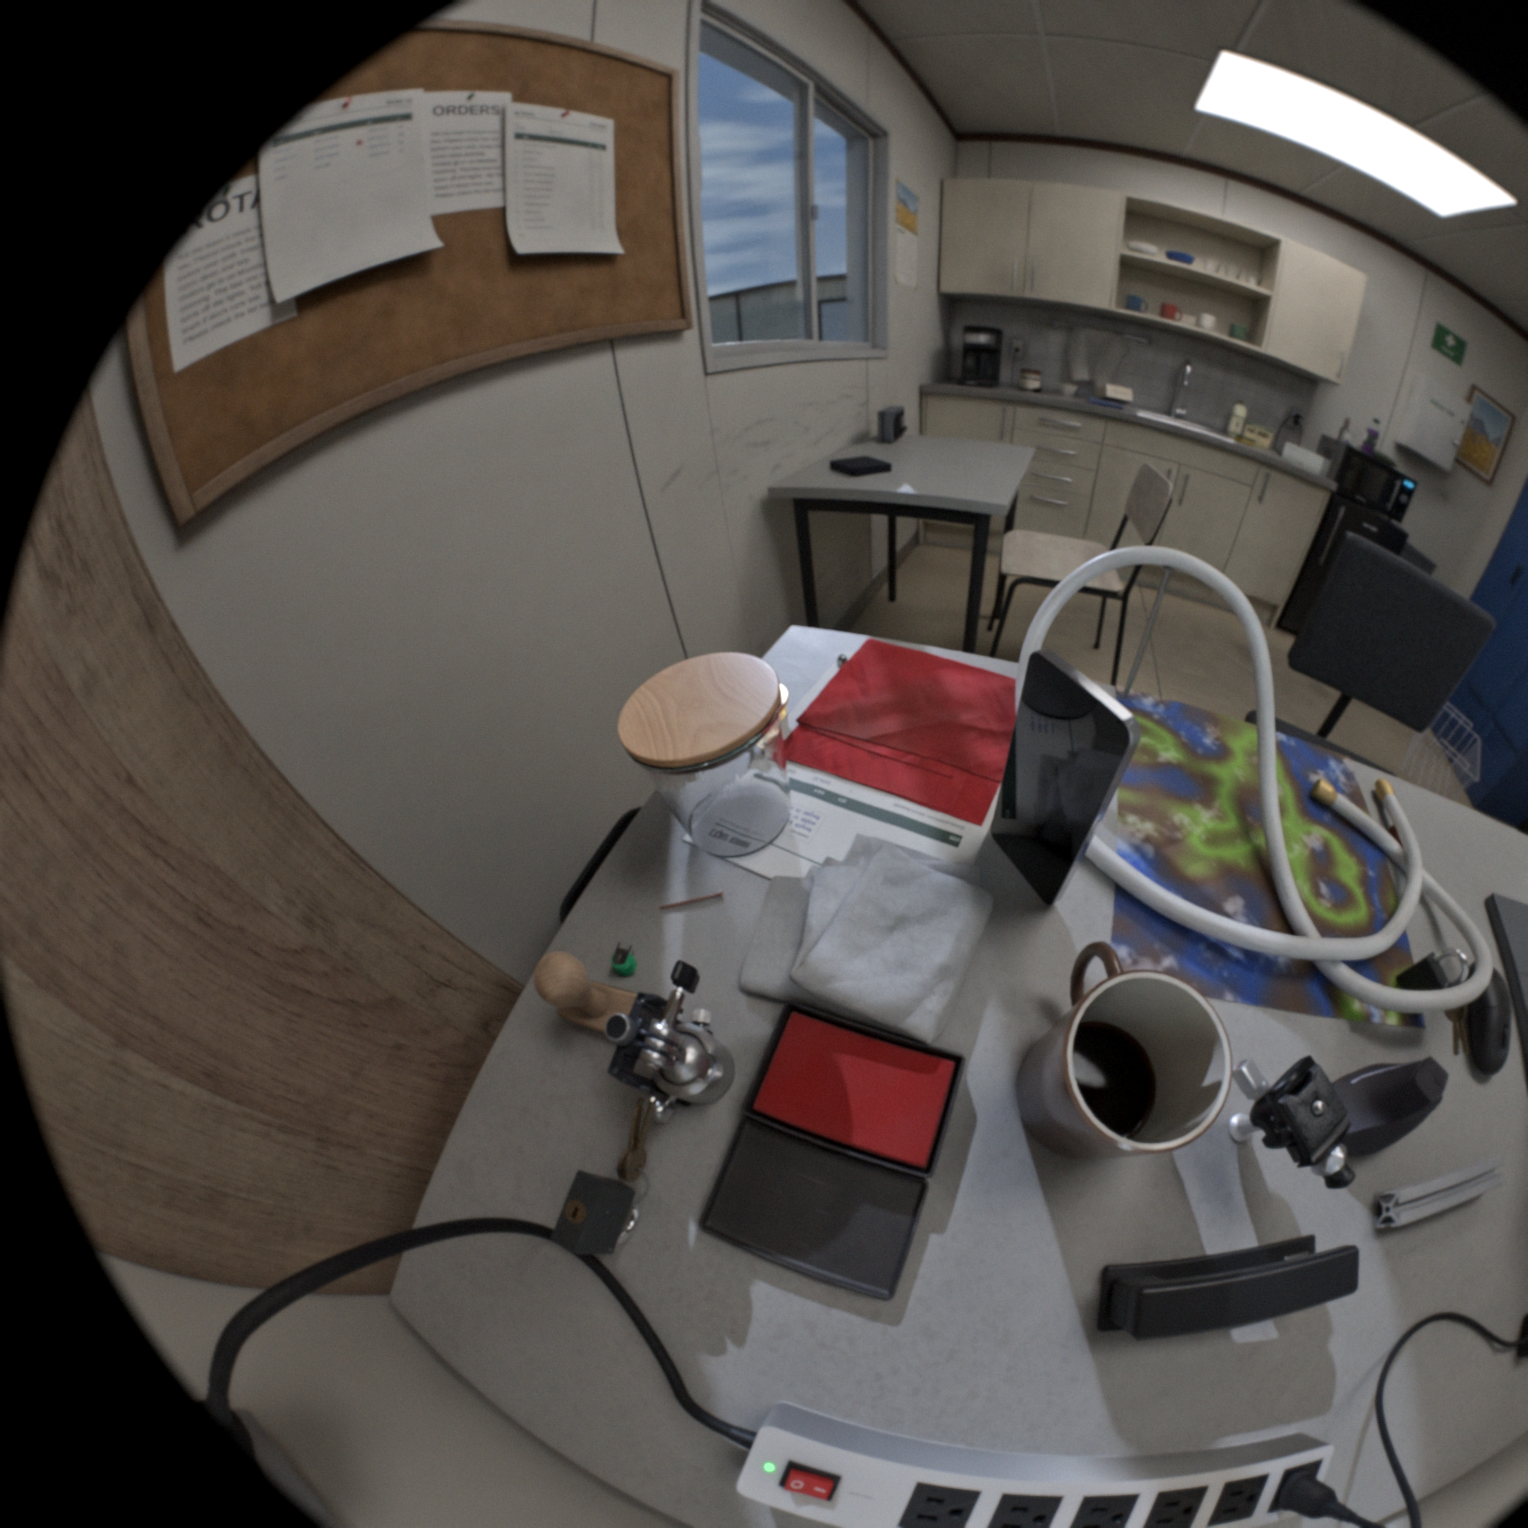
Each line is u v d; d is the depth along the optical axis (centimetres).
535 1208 18.8
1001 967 30.8
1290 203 77.2
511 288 29.0
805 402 111.0
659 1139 23.0
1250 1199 20.0
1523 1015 22.0
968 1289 18.5
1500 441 103.0
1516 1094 18.5
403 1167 17.5
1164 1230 19.7
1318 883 34.3
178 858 6.0
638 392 61.1
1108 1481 8.4
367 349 17.7
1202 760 43.4
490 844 62.4
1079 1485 8.5
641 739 26.7
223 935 8.3
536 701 66.3
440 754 50.6
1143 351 178.0
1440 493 151.3
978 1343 16.4
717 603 107.9
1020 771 30.4
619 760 90.2
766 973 29.2
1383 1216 16.3
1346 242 78.5
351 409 20.1
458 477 39.3
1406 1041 24.5
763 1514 8.2
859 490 101.7
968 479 109.7
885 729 44.2
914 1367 15.5
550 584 61.8
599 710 81.3
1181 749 44.2
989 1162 23.1
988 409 190.8
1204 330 141.1
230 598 16.3
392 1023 18.7
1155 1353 14.8
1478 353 76.7
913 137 80.6
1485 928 29.7
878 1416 13.5
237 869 9.3
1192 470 180.9
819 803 39.1
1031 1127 23.2
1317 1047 25.6
